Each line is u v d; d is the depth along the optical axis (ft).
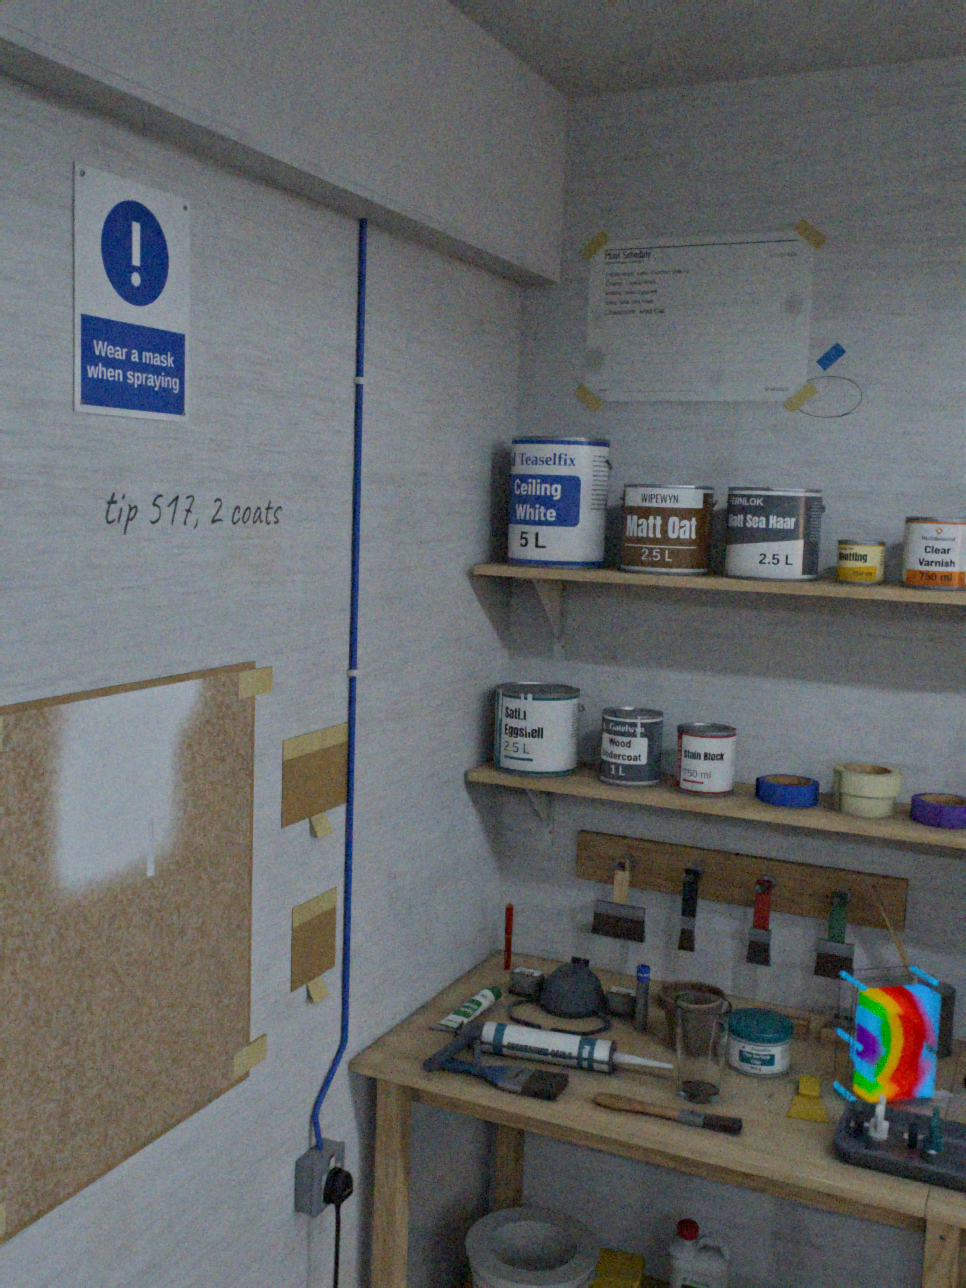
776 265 7.469
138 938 5.176
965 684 7.219
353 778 6.608
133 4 4.392
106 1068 5.057
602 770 7.697
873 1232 7.697
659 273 7.767
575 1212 8.539
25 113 4.333
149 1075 5.306
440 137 6.473
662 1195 8.262
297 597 6.074
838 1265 7.805
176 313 5.104
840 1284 7.809
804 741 7.632
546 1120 6.370
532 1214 7.896
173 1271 5.583
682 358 7.745
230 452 5.513
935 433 7.178
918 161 7.100
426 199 6.388
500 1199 8.588
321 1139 6.525
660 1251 8.300
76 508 4.694
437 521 7.338
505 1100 6.463
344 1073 6.835
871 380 7.301
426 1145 7.833
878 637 7.401
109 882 4.991
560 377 8.101
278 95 5.193
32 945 4.637
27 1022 4.643
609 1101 6.398
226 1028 5.784
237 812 5.736
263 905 6.008
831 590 6.786
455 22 6.526
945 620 7.237
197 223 5.198
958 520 6.684
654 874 8.043
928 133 7.066
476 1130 8.524
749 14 6.473
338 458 6.314
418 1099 7.007
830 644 7.520
